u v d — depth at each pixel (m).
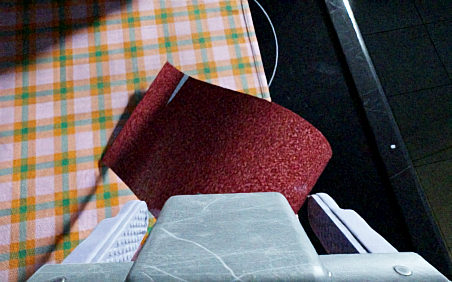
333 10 0.262
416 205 0.215
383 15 1.386
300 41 0.253
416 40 1.354
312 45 0.252
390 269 0.073
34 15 0.244
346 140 0.229
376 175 0.222
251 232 0.051
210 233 0.052
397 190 0.218
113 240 0.118
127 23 0.246
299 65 0.246
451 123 1.242
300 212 0.212
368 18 1.377
